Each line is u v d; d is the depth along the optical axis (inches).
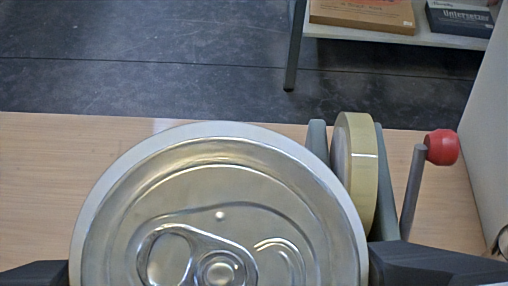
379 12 78.30
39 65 82.76
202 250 5.51
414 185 19.33
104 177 5.93
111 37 87.18
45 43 85.67
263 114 79.52
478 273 3.80
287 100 81.38
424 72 86.84
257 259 5.58
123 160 5.94
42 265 6.12
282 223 5.63
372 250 6.14
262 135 5.98
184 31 88.87
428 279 5.31
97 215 5.37
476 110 25.21
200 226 5.58
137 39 87.20
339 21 77.19
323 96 82.30
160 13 91.20
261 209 5.63
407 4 79.95
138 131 26.23
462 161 26.35
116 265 5.49
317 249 5.60
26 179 24.25
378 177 21.01
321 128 22.24
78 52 84.82
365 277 5.96
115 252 5.50
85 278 5.31
